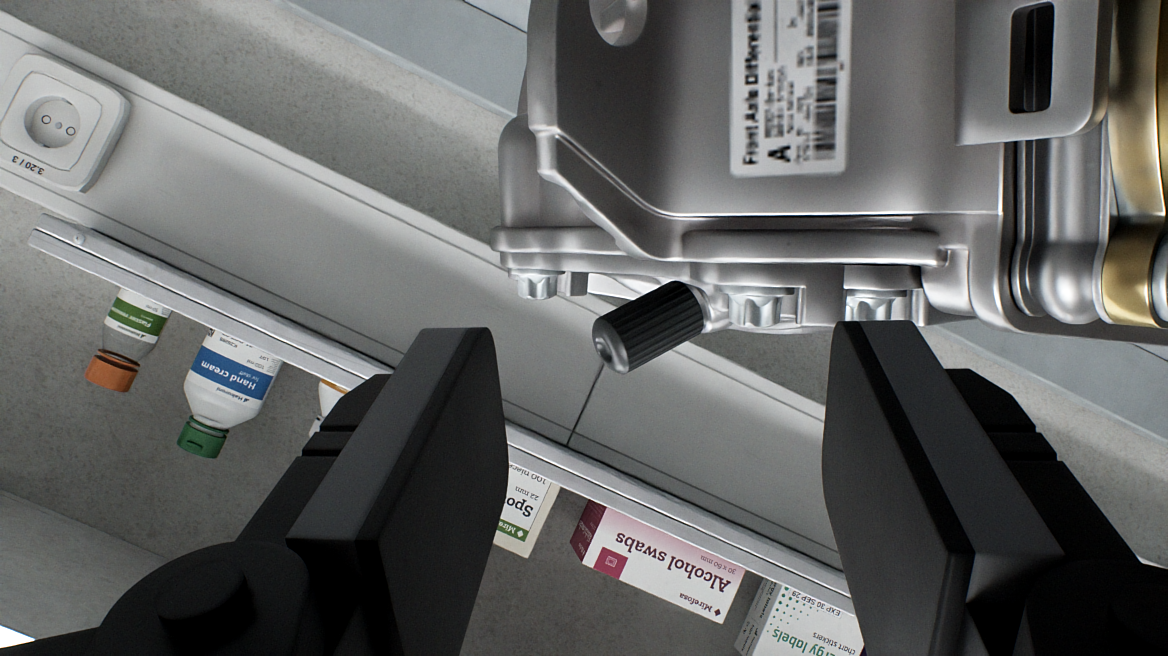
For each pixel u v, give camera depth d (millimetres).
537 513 595
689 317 284
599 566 588
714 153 222
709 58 217
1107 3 160
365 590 54
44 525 595
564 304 630
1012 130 177
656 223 232
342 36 653
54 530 594
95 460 634
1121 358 721
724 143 221
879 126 211
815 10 208
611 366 284
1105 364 719
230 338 575
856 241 219
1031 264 198
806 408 653
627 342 274
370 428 65
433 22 650
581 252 273
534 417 626
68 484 631
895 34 205
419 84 670
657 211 227
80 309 634
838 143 214
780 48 212
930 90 203
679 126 222
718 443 643
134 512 637
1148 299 177
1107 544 53
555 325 629
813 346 709
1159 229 175
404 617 57
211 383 573
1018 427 66
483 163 676
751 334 702
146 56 643
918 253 213
